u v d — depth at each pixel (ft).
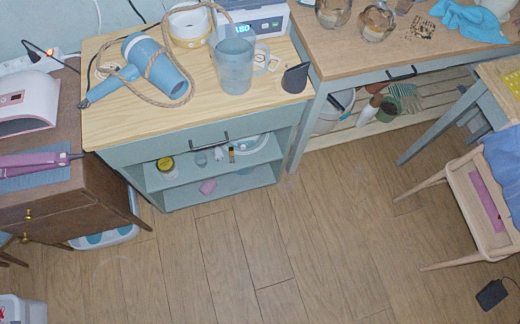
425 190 4.927
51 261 4.278
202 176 3.646
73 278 4.192
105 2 2.544
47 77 2.451
